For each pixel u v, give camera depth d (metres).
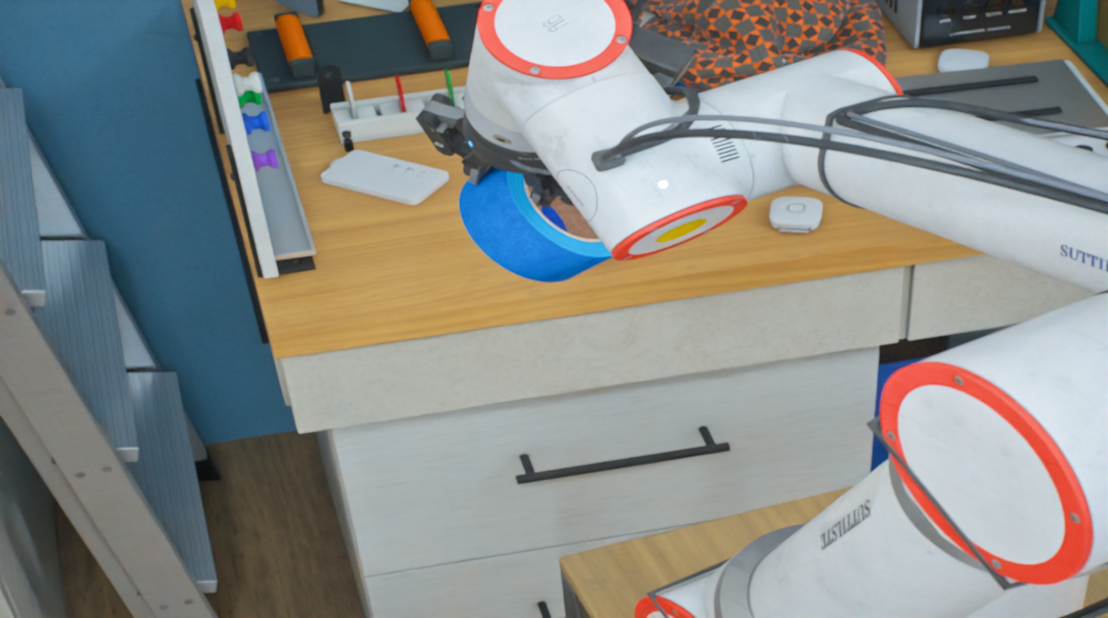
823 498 1.531
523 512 2.029
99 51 2.198
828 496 1.533
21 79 2.205
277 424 2.671
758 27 1.870
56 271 2.222
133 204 2.359
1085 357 0.810
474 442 1.940
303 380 1.742
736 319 1.790
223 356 2.563
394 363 1.749
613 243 1.164
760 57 1.863
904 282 1.804
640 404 1.946
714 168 1.163
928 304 1.824
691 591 1.202
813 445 2.040
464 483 1.980
